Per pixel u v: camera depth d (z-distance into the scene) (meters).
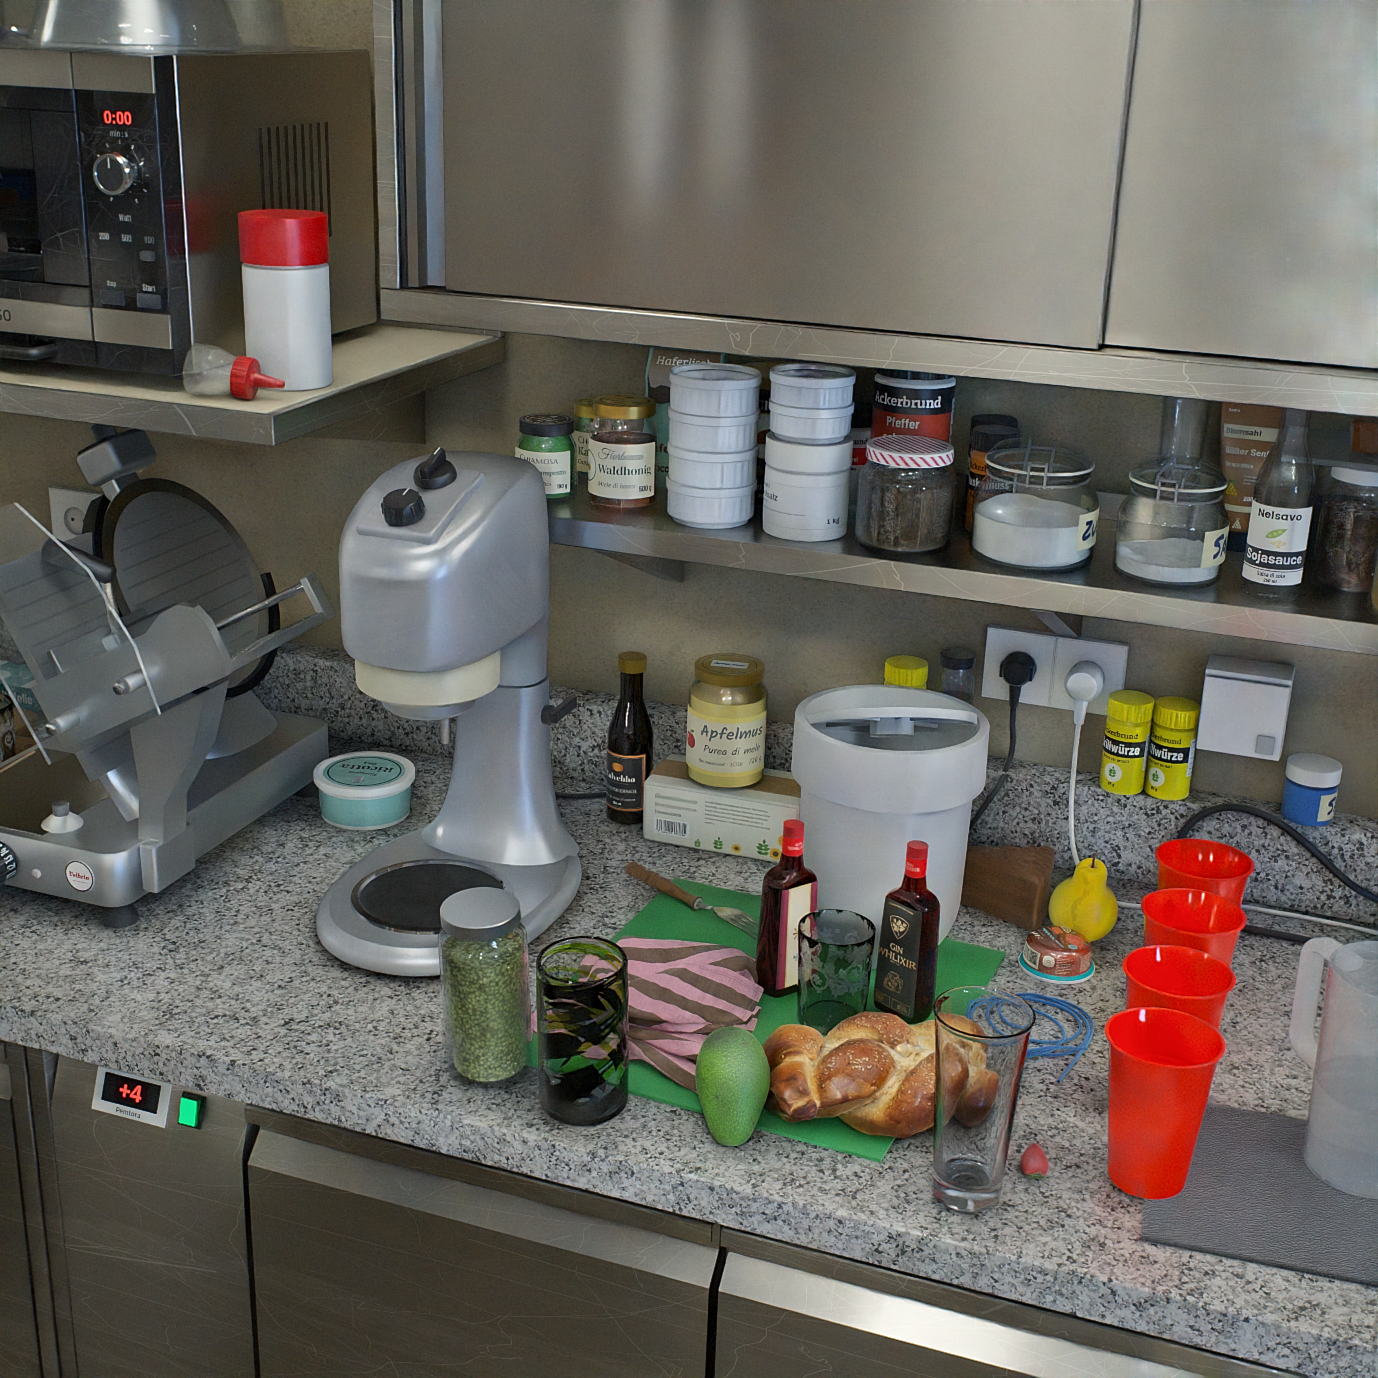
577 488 2.044
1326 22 1.444
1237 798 2.040
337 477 2.326
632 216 1.663
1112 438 1.971
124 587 1.994
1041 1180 1.541
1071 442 1.988
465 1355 1.741
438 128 1.722
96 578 1.887
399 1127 1.625
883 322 1.614
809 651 2.175
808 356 1.644
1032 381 1.582
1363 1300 1.409
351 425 2.093
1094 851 2.081
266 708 2.425
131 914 1.908
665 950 1.832
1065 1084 1.680
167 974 1.815
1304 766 1.965
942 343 1.598
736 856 2.106
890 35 1.534
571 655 2.290
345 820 2.133
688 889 2.016
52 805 1.914
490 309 1.739
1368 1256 1.455
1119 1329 1.482
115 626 1.903
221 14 1.900
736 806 2.083
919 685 2.101
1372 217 1.477
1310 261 1.503
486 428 2.230
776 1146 1.575
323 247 1.813
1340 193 1.479
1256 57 1.469
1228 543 1.884
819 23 1.552
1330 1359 1.376
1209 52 1.480
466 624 1.739
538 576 1.853
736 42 1.581
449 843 2.015
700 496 1.885
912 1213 1.493
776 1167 1.546
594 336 1.710
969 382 2.006
